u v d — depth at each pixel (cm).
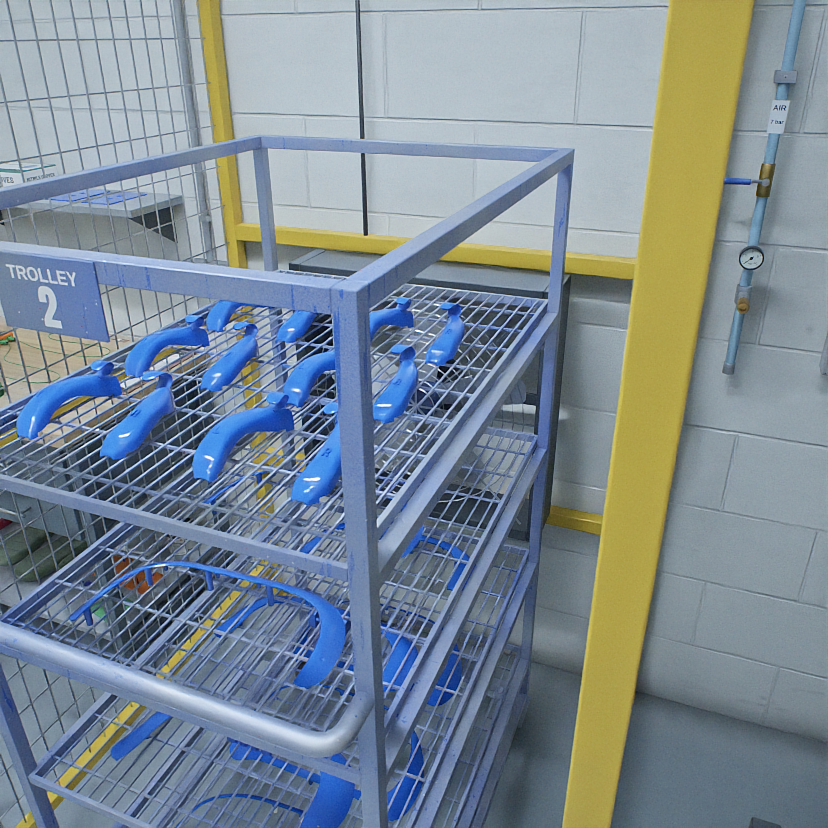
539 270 178.1
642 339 44.4
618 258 167.3
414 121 174.2
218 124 188.0
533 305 151.0
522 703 198.0
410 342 181.5
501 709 181.0
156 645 154.3
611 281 172.8
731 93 37.3
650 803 188.6
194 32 185.2
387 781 93.8
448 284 166.7
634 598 52.4
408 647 150.5
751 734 207.0
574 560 209.8
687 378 44.4
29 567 237.8
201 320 129.8
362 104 173.8
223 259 211.1
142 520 85.5
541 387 160.6
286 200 195.6
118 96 201.3
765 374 168.6
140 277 69.9
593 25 152.0
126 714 192.4
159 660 233.2
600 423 189.1
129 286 70.9
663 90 38.4
